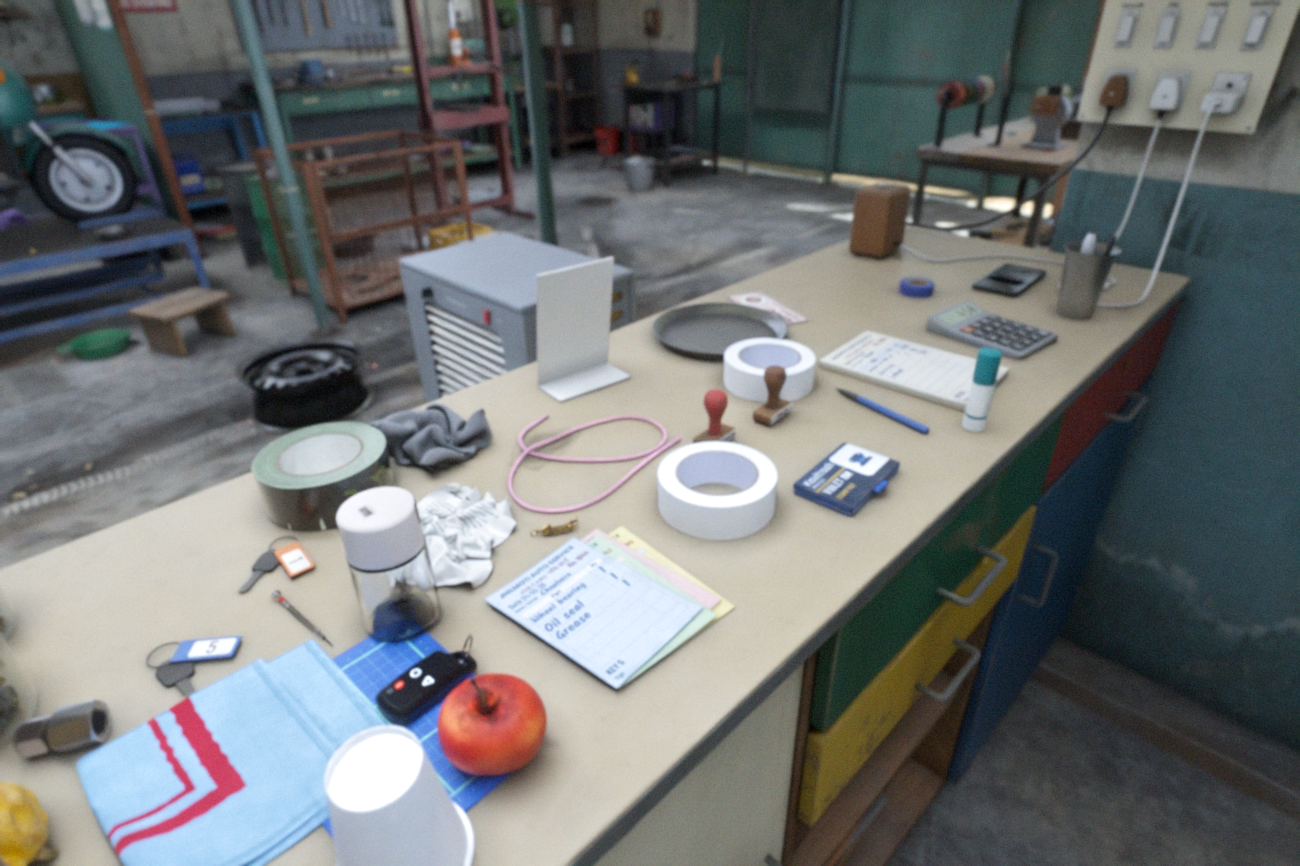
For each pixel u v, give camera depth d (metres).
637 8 6.884
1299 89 1.144
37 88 4.749
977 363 0.822
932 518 0.717
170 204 4.652
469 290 1.702
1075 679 1.668
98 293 3.696
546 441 0.845
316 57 6.020
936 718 1.176
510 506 0.746
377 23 6.244
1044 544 1.170
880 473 0.762
